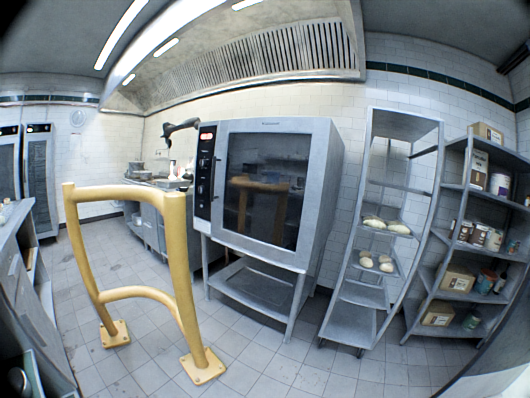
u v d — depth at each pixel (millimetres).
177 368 697
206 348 876
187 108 2205
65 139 1468
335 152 955
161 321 1022
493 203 816
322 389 691
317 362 903
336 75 1269
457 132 929
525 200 453
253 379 750
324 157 750
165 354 764
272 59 1375
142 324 923
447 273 834
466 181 678
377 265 933
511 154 453
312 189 795
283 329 1202
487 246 661
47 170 1016
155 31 815
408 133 896
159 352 760
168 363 708
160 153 2618
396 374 697
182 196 532
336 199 1400
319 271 1575
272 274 1601
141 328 884
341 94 1343
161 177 2391
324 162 753
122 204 2376
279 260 923
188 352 842
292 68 1429
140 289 845
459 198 1005
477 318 651
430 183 1125
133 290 818
